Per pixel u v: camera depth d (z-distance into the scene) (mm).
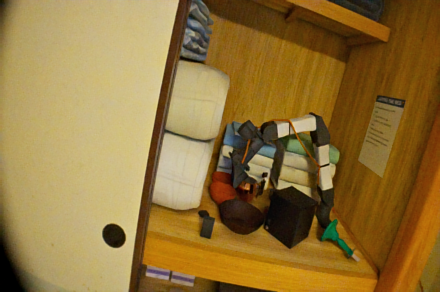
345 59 1582
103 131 596
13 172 579
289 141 1280
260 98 1554
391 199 931
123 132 603
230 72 1507
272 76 1542
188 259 753
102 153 604
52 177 596
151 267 1518
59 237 622
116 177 617
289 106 1585
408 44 1023
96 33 559
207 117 814
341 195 1296
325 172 1157
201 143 923
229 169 1285
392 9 1192
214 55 1480
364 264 936
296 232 892
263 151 1274
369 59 1319
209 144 995
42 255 623
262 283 799
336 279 833
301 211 879
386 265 837
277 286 808
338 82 1600
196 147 887
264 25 1489
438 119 765
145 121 606
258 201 1179
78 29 552
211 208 995
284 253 865
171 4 572
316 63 1563
